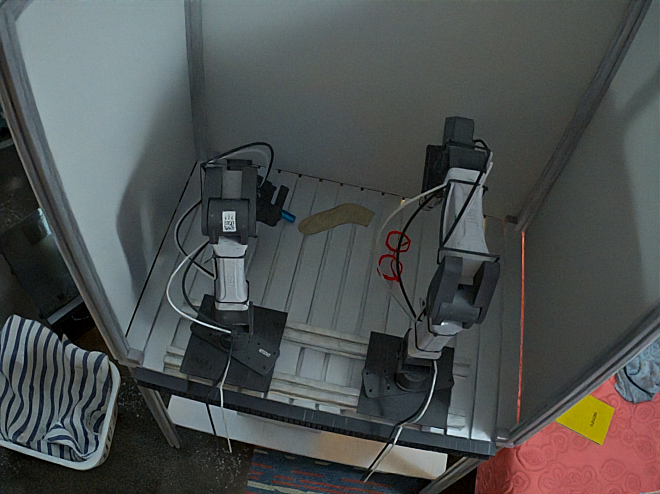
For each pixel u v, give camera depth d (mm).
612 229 1043
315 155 1564
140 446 1950
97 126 937
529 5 1083
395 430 1276
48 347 1825
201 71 1369
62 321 1976
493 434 1288
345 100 1389
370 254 1521
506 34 1153
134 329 1326
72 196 904
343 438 1840
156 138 1251
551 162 1408
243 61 1339
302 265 1477
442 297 934
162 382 1269
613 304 975
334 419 1275
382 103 1376
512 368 1388
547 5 1072
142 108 1124
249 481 1935
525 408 1292
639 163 970
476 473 1837
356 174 1597
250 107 1459
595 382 954
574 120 1285
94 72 870
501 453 1592
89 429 1855
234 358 1268
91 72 859
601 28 1082
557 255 1317
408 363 1198
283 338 1346
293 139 1528
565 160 1368
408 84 1315
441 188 1007
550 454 1528
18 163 2555
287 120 1476
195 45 1281
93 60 854
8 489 1761
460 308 948
